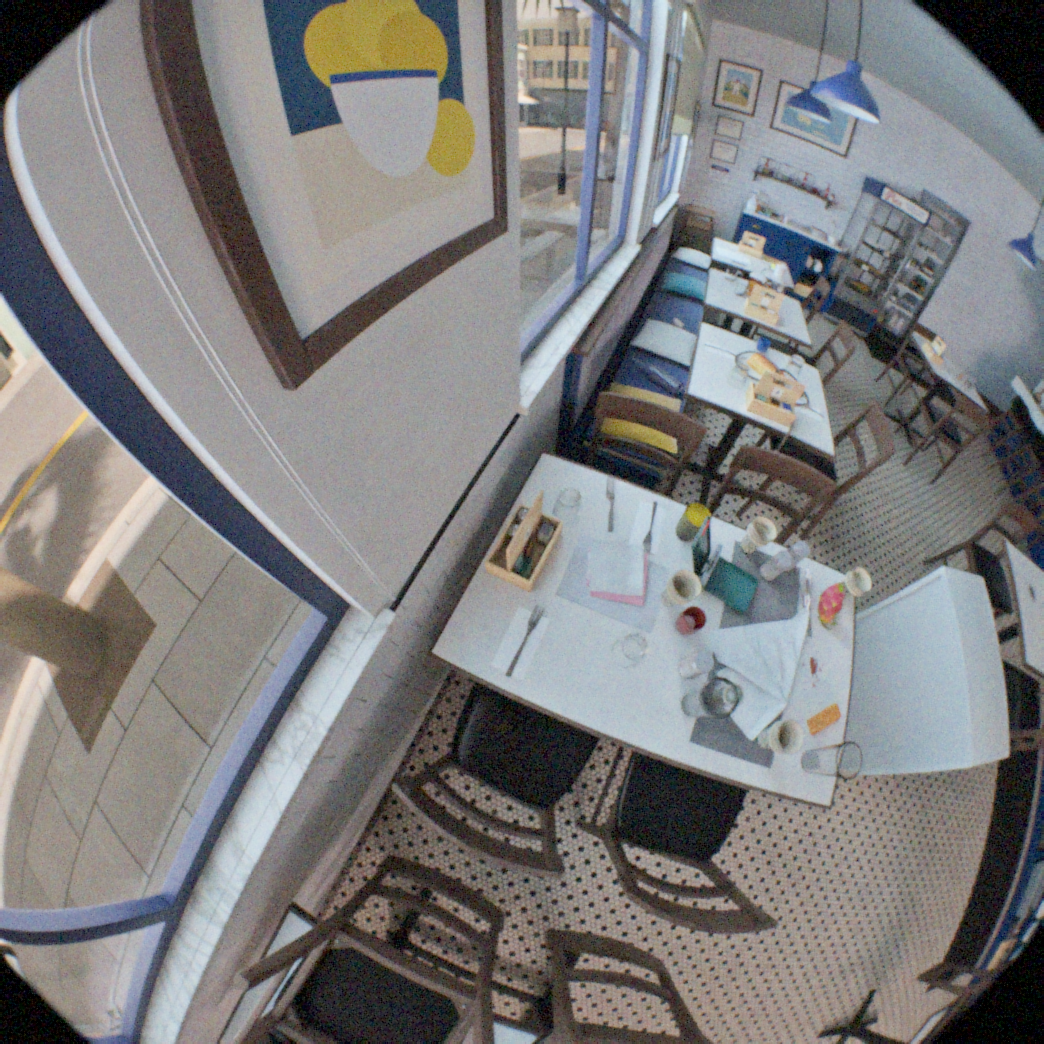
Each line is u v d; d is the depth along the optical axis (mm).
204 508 350
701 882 1046
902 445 2266
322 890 890
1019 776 791
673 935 934
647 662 850
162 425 271
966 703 655
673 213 2413
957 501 1964
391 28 169
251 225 203
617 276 1479
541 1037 377
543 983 860
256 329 265
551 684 834
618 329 1825
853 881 893
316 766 658
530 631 890
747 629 874
